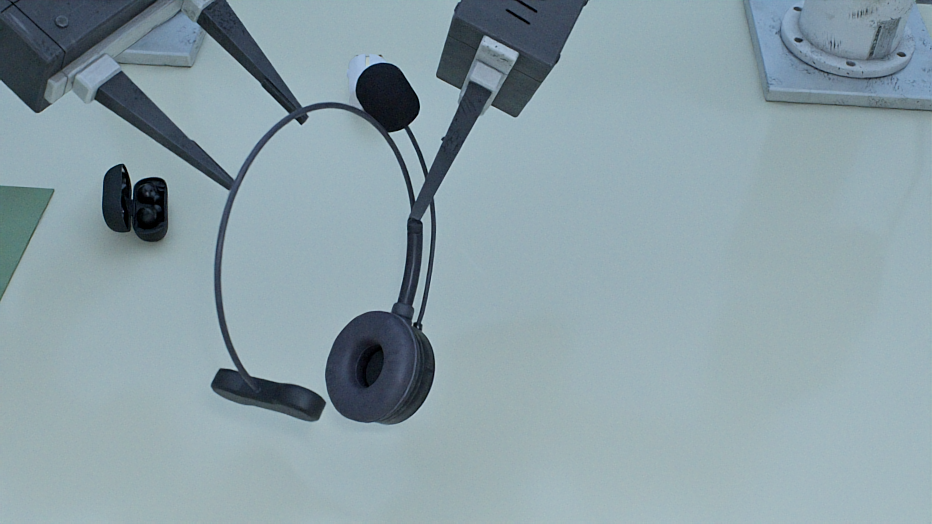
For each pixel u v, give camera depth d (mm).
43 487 669
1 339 752
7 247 811
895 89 966
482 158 905
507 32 559
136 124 552
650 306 792
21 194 853
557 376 743
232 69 983
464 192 874
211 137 914
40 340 752
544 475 687
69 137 908
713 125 946
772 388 742
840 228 858
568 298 795
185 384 729
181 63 979
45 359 740
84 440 695
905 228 860
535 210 862
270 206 856
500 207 863
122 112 549
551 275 811
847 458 703
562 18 563
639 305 793
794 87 964
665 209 867
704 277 815
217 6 586
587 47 1025
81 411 711
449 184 881
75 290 786
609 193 879
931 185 898
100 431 700
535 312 785
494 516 665
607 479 686
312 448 696
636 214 862
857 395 740
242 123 928
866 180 900
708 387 741
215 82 968
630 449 703
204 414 712
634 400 731
